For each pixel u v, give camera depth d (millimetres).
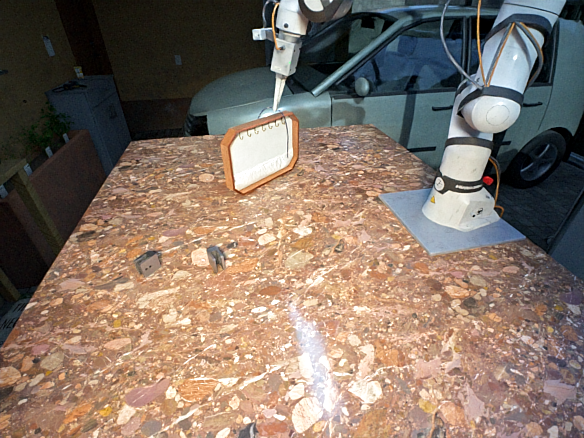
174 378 504
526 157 2651
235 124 1981
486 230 836
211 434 436
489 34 639
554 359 532
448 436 434
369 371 517
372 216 911
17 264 1708
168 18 3576
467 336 573
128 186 1058
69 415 451
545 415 455
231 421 451
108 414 455
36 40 2274
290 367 522
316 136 1490
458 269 725
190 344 557
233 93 2255
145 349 547
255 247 789
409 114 2159
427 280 695
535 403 470
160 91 4006
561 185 2962
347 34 4100
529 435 433
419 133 2257
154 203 965
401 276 705
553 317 608
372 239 819
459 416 456
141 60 3758
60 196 1964
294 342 563
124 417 452
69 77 2722
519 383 497
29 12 2212
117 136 2935
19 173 1340
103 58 3641
